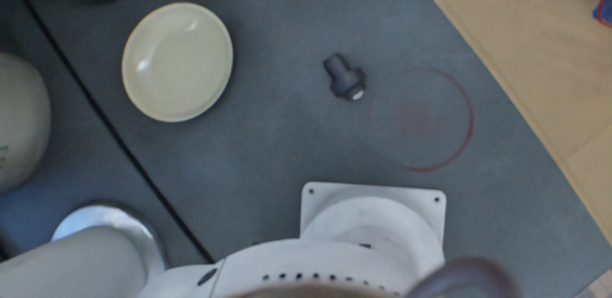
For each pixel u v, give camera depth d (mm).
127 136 555
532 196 563
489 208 565
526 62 537
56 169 561
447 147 555
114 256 514
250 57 540
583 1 524
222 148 557
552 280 578
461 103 547
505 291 67
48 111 541
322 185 557
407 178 561
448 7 528
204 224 571
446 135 553
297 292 114
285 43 537
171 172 561
